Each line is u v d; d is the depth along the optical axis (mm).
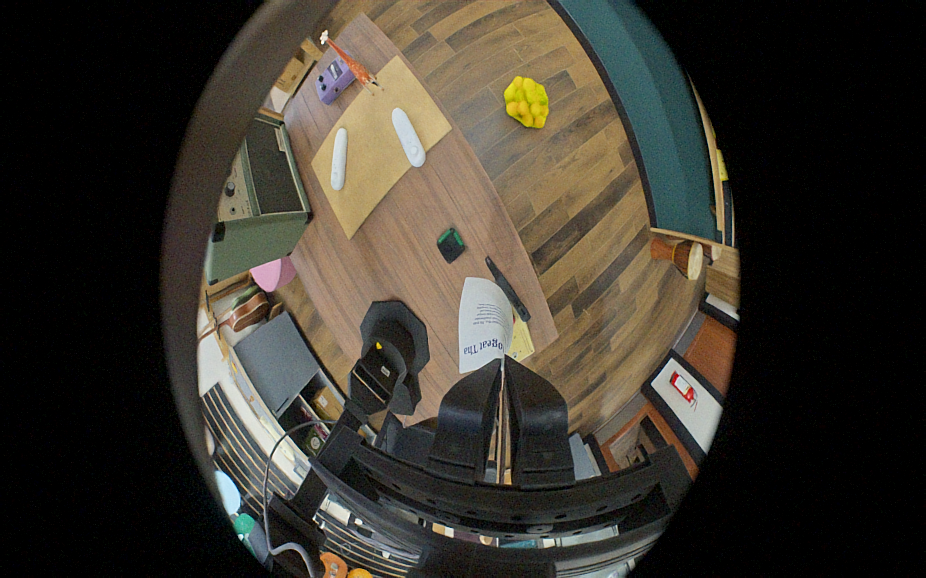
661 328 1115
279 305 1381
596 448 1351
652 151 592
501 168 982
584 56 639
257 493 501
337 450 53
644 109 486
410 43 769
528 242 1082
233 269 199
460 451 53
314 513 125
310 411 1177
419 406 513
